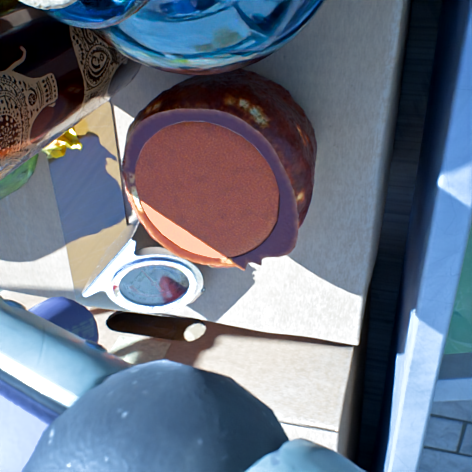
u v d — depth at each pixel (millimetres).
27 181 365
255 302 392
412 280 429
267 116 265
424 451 1428
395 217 663
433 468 1448
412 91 589
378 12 282
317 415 450
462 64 273
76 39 243
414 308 361
